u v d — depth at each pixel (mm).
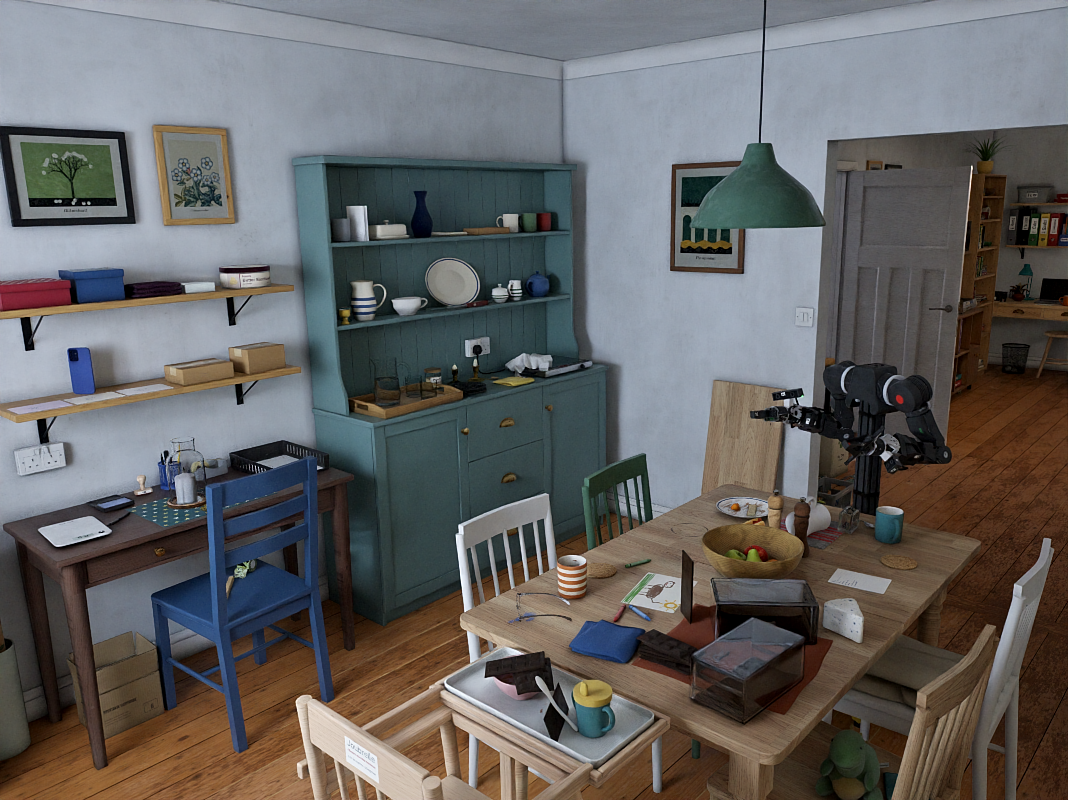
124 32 2988
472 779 2655
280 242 3556
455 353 4344
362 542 3705
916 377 2732
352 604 3490
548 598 2293
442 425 3795
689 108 4223
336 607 3904
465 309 4107
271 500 3100
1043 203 8491
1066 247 8429
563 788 1513
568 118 4731
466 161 3935
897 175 6089
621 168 4557
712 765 2759
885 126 3621
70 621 2667
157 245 3177
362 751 1422
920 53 3479
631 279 4646
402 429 3613
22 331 2878
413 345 4128
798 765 2050
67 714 3108
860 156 6416
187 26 3148
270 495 3136
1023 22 3221
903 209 6117
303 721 1536
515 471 4196
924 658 2413
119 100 3007
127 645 3154
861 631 2020
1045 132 8590
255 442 3599
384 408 3690
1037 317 8436
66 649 3134
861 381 2861
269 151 3462
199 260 3306
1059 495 5186
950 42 3398
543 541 4439
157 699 3074
